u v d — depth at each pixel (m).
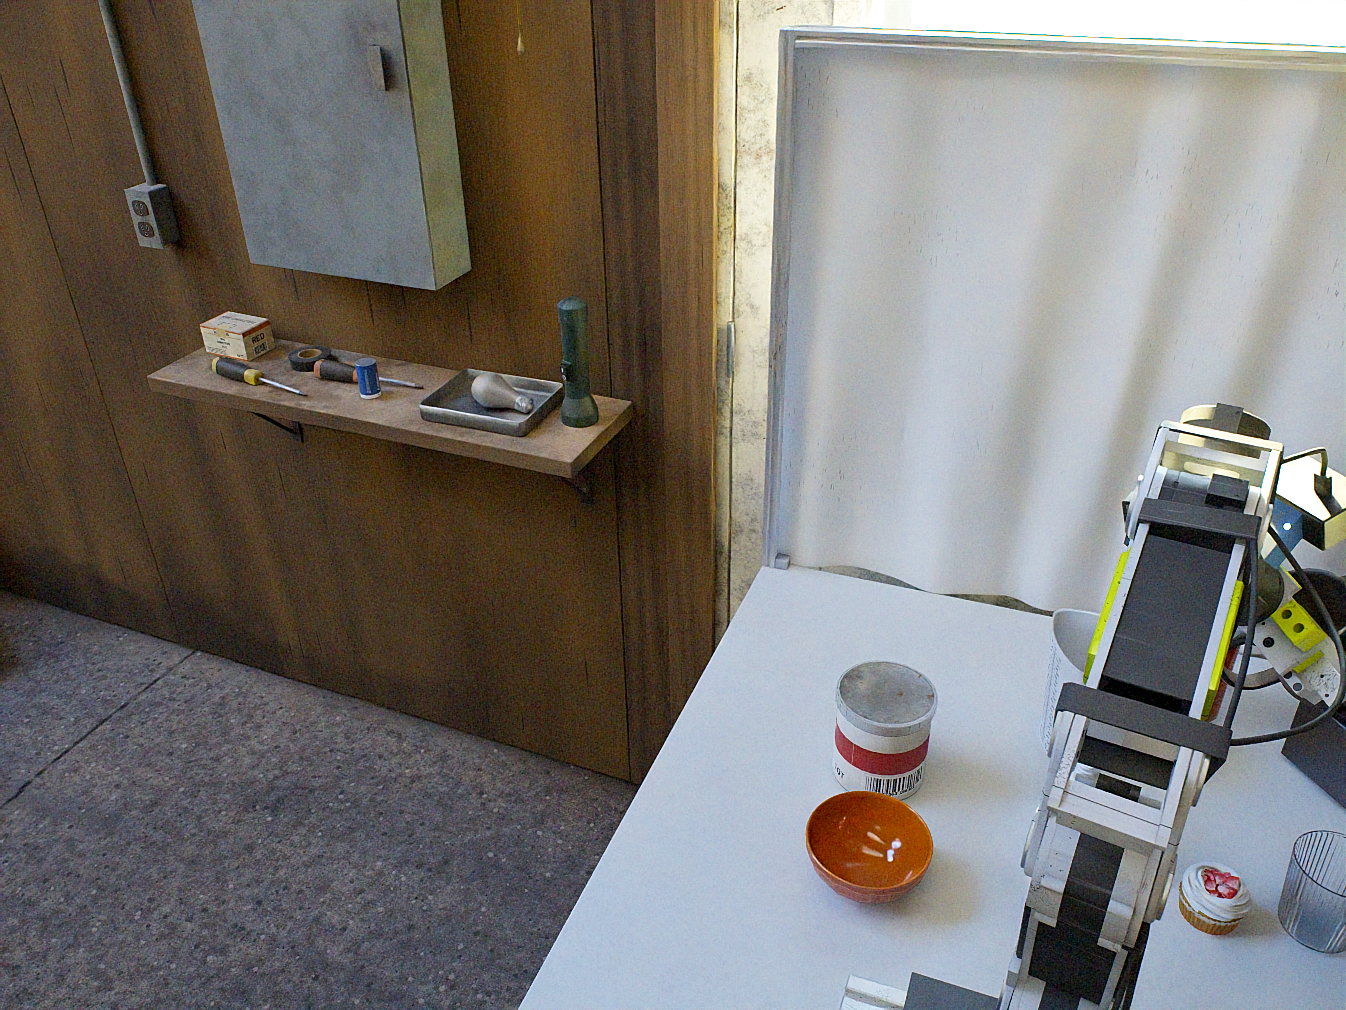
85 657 2.690
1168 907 1.139
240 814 2.250
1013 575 1.582
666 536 1.927
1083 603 1.558
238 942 1.990
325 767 2.360
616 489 1.927
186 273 2.076
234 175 1.774
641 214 1.640
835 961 1.091
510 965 1.940
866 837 1.200
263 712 2.511
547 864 2.129
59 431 2.479
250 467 2.279
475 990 1.900
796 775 1.306
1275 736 0.628
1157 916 0.650
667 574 1.970
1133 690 0.685
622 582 2.023
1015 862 1.191
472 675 2.326
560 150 1.641
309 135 1.677
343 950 1.972
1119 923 0.638
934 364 1.457
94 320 2.246
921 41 1.230
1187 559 0.700
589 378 1.719
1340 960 1.083
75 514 2.616
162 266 2.092
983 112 1.278
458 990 1.900
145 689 2.584
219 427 2.256
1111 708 0.635
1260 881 1.165
